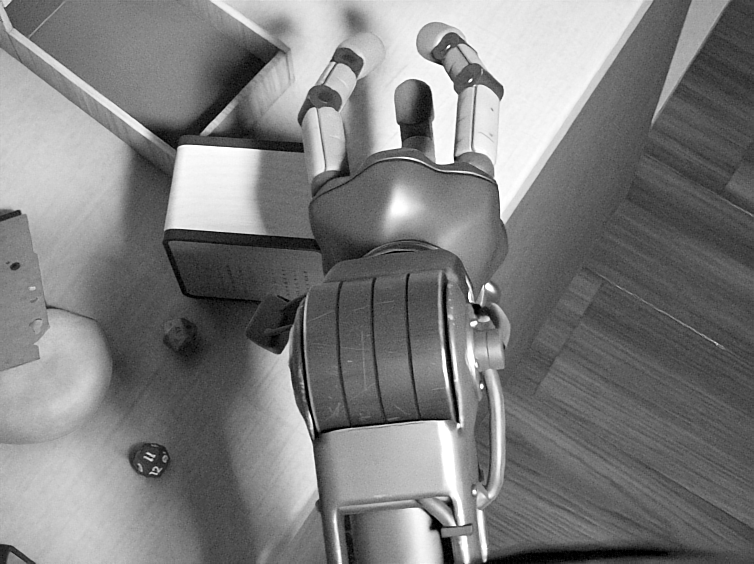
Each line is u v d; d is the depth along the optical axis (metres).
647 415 1.747
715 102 1.902
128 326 0.842
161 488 0.807
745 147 1.877
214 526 0.798
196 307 0.846
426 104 0.774
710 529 1.693
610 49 0.907
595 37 0.907
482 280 0.662
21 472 0.811
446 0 0.919
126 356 0.836
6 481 0.809
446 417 0.530
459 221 0.648
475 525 0.532
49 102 0.898
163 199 0.872
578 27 0.910
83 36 0.907
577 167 1.241
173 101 0.888
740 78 1.915
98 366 0.792
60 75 0.865
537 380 1.766
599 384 1.762
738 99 1.903
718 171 1.864
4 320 0.776
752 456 1.724
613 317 1.794
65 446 0.816
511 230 1.103
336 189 0.664
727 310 1.794
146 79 0.894
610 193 1.576
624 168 1.570
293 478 0.808
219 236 0.762
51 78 0.885
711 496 1.708
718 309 1.795
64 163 0.882
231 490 0.806
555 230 1.330
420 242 0.639
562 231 1.379
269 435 0.817
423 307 0.529
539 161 0.887
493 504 1.711
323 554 1.135
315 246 0.759
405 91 0.774
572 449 1.733
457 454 0.528
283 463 0.811
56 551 0.794
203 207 0.768
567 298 1.804
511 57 0.903
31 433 0.789
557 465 1.726
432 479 0.527
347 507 0.537
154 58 0.900
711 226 1.836
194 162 0.778
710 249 1.824
